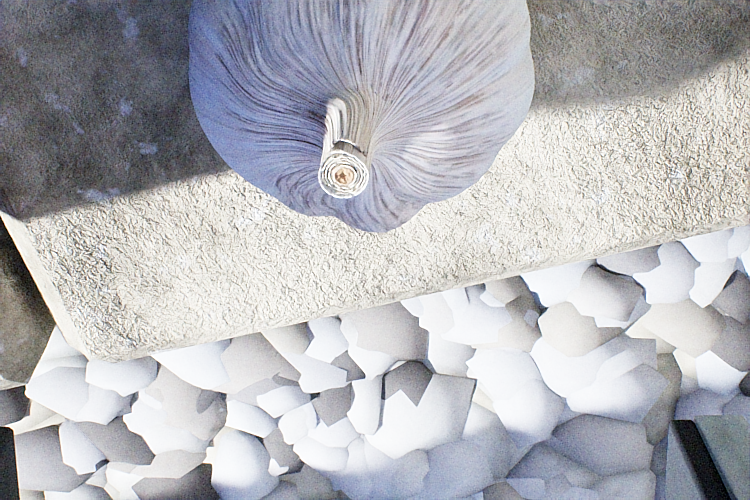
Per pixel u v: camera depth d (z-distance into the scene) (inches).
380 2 9.40
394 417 14.46
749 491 4.12
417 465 14.76
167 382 14.49
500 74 9.87
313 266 12.37
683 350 13.96
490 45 9.67
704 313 13.68
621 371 13.96
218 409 14.66
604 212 11.89
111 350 13.00
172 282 12.56
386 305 13.86
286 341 14.02
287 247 12.28
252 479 14.99
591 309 13.52
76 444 15.00
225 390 14.47
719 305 13.63
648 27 11.00
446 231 12.09
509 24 9.76
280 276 12.45
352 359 14.17
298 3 9.45
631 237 12.00
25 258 12.84
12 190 12.17
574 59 11.18
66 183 12.10
